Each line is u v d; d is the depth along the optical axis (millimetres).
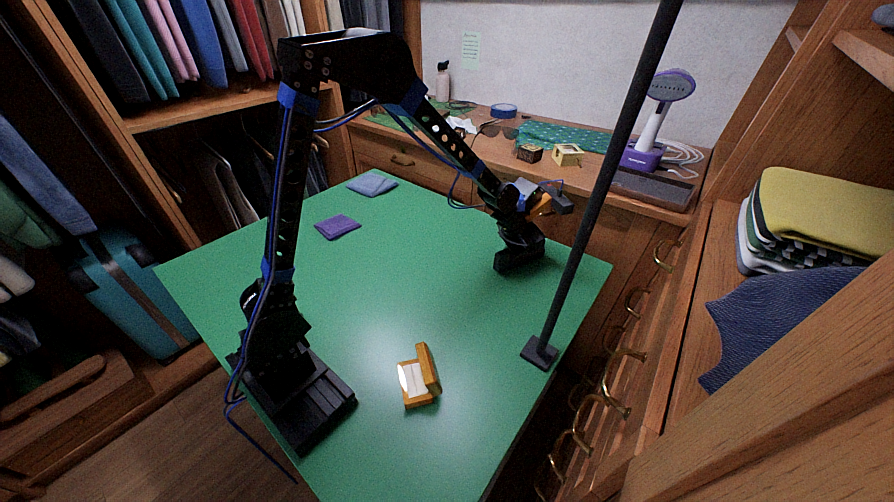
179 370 1334
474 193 1170
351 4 1286
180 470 1136
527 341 672
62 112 1136
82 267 1031
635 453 327
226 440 1211
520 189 733
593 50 1164
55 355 1393
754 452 167
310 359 552
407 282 813
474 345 666
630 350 497
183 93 1186
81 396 1113
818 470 130
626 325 973
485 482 480
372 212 1074
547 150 1098
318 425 508
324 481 483
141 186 1096
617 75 1157
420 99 413
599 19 1107
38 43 866
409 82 385
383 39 342
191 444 1202
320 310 744
